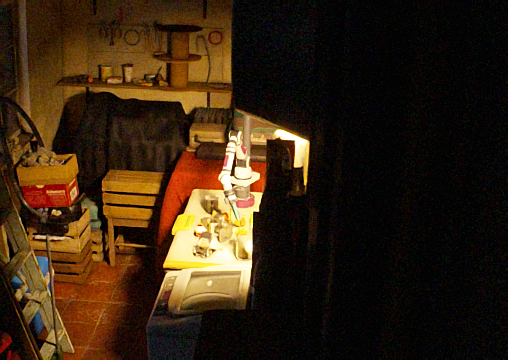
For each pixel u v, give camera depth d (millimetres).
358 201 394
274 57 1435
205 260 3994
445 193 285
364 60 369
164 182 5467
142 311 5128
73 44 6279
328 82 709
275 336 1355
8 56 6355
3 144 5038
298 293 1948
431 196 283
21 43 5452
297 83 1452
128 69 6197
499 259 240
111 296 5302
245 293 3516
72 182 5401
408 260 296
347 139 383
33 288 4440
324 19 832
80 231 5325
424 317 305
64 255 5352
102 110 5788
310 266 825
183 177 5105
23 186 5291
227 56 6236
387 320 312
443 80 266
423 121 275
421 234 290
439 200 285
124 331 4875
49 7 5877
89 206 5663
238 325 1385
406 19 492
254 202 4733
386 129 404
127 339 4787
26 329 3987
